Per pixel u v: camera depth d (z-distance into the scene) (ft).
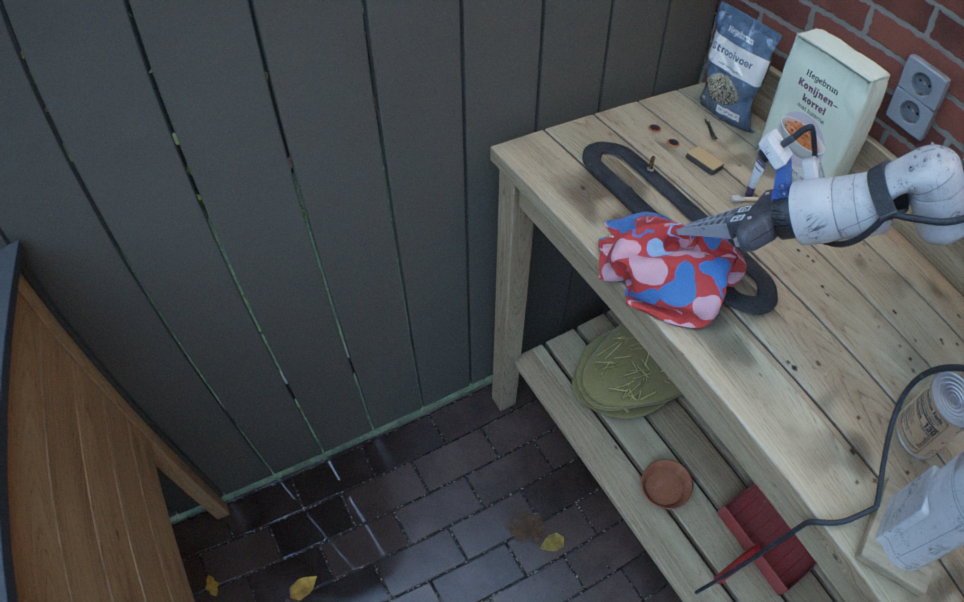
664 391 4.209
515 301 4.073
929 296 2.451
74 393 2.525
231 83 2.329
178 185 2.533
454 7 2.605
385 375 4.532
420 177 3.290
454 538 4.520
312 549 4.444
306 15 2.283
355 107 2.750
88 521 2.045
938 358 2.205
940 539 1.362
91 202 2.353
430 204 3.481
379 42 2.556
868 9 2.421
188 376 3.436
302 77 2.490
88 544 1.938
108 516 2.274
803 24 2.876
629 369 4.310
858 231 1.735
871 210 1.652
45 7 1.642
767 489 2.165
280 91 2.483
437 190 3.428
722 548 3.616
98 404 2.792
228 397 3.773
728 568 3.348
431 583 4.275
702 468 4.027
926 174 1.438
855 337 2.312
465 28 2.722
